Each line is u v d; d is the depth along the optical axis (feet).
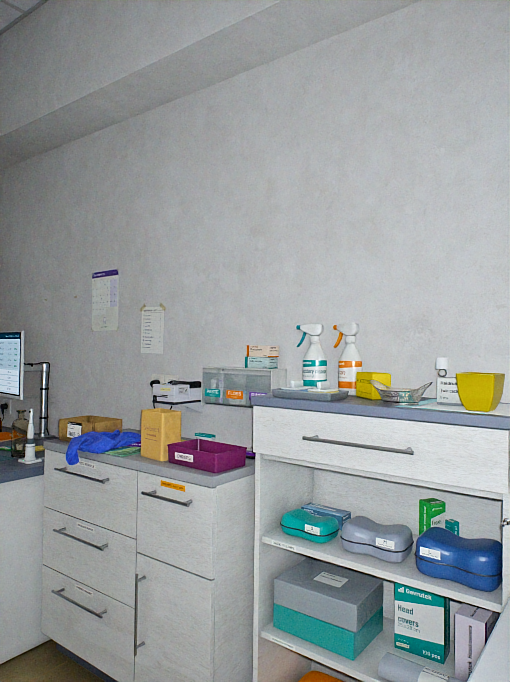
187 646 5.034
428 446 3.914
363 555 4.526
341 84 5.726
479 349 4.778
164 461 5.538
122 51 6.757
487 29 4.806
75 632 6.152
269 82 6.335
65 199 8.969
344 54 5.713
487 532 4.673
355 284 5.562
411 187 5.211
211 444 5.719
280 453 4.735
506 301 4.649
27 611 6.691
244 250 6.509
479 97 4.834
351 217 5.611
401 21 5.319
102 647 5.834
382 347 5.356
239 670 5.210
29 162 9.732
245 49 6.080
